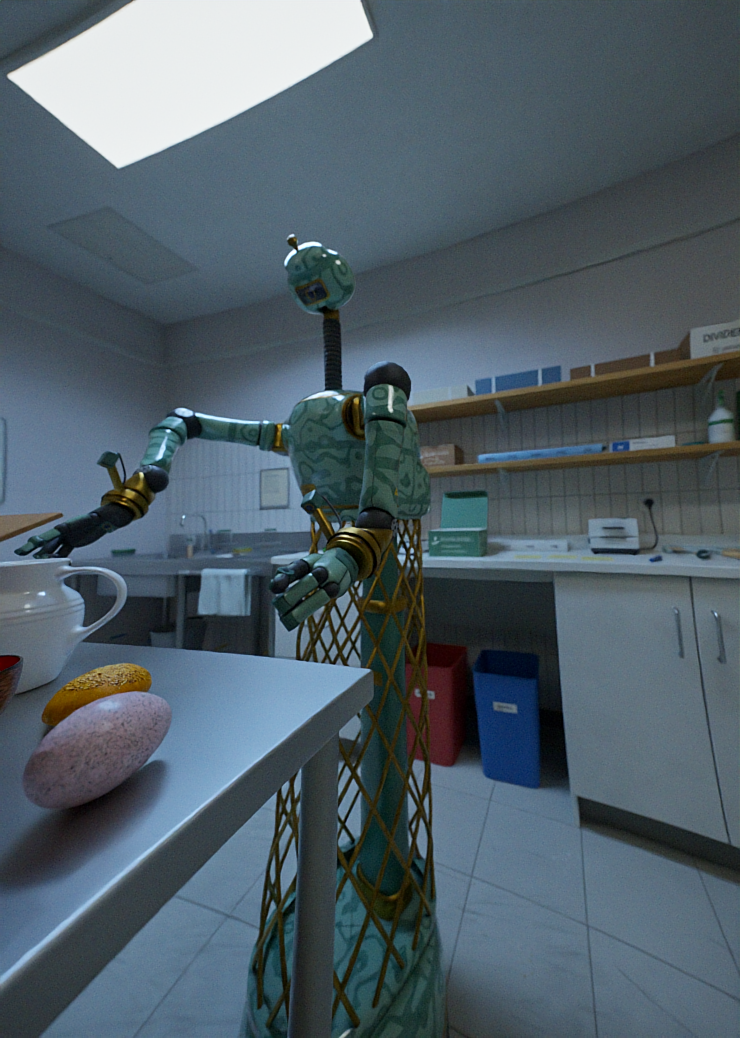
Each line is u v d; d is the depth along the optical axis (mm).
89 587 2637
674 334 1857
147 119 1660
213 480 2923
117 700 293
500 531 2107
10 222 2252
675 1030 941
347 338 2534
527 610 2009
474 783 1574
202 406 2993
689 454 1653
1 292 2394
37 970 200
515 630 2057
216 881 1250
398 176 1871
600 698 1348
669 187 1905
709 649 1247
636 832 1367
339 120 1647
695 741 1255
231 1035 940
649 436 1870
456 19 1387
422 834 1350
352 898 960
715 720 1239
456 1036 911
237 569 1983
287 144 1738
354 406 809
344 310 2551
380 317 2422
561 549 1776
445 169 1846
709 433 1677
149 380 3035
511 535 2064
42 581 495
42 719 389
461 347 2238
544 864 1251
